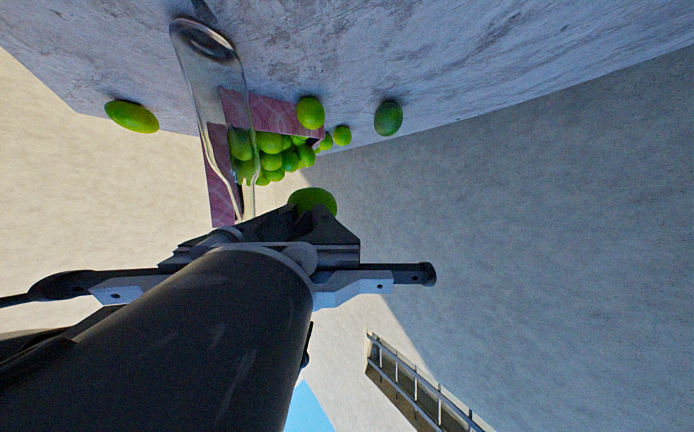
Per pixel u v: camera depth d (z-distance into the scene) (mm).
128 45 258
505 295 598
